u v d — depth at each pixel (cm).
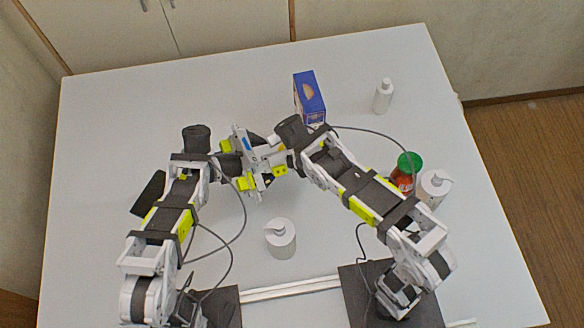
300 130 84.9
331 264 116.6
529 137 217.5
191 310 87.2
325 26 164.0
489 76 205.8
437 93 140.9
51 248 121.7
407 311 98.7
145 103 143.5
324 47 151.7
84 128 139.9
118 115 141.7
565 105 225.4
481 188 125.1
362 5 157.2
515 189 205.0
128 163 133.3
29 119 149.1
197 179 88.5
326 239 119.9
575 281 184.6
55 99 168.8
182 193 87.1
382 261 111.8
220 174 97.2
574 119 221.3
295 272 116.0
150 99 144.2
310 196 126.0
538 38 185.9
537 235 194.4
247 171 100.4
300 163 83.3
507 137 218.0
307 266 116.6
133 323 71.7
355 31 168.4
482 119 223.4
